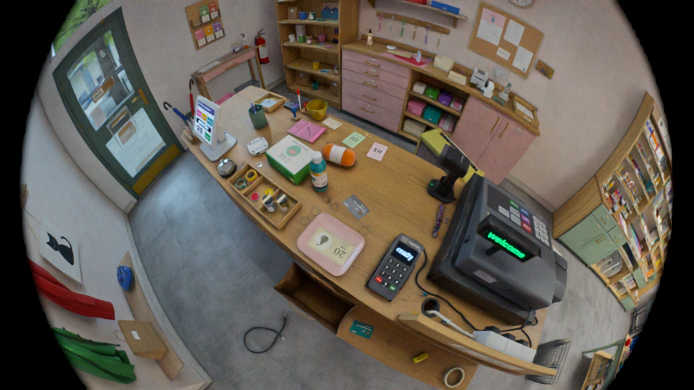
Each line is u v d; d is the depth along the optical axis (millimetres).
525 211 505
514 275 356
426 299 510
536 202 1771
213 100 2159
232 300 1239
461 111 1596
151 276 1212
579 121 917
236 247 1488
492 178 1709
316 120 950
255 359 1000
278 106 1023
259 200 687
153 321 689
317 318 538
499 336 306
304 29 2056
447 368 532
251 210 669
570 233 1242
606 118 614
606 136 689
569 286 1116
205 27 1437
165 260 1332
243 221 1626
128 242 1238
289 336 1133
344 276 556
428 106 1851
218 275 1338
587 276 1097
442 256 515
